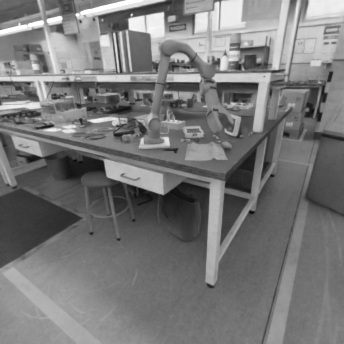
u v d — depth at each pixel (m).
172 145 1.171
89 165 2.903
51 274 1.345
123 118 1.631
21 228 1.745
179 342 0.992
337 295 1.178
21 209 1.989
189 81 1.478
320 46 5.163
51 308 1.150
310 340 0.987
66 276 1.329
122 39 1.819
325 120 3.559
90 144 1.228
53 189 2.327
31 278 1.322
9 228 1.749
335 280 1.260
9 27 3.277
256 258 1.419
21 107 2.438
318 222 1.732
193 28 6.573
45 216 1.883
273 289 1.218
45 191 2.292
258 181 1.708
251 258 1.420
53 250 1.526
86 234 1.669
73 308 1.147
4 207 2.026
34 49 7.612
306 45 5.289
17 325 1.076
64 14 2.151
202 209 1.930
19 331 1.051
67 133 1.457
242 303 1.150
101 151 1.199
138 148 1.139
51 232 1.692
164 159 0.991
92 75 1.937
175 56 7.148
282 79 1.581
